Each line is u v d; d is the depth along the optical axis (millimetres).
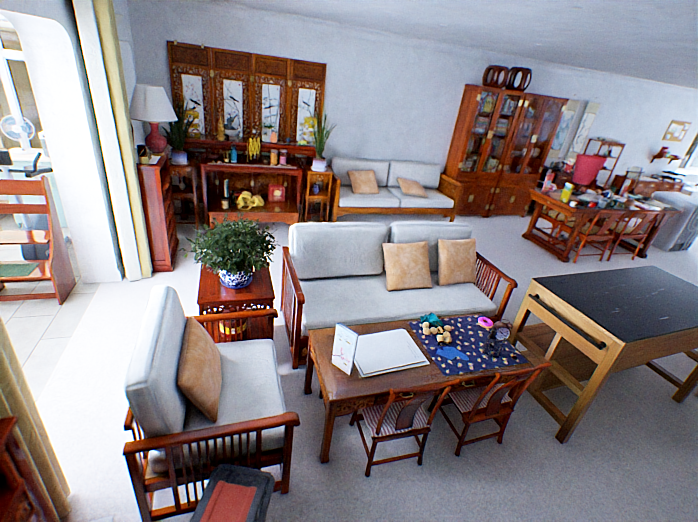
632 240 6389
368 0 2900
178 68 4368
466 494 2033
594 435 2508
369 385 1950
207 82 4525
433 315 2556
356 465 2102
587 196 5380
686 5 1874
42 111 2631
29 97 5039
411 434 1999
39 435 1532
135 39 4152
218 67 4490
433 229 3237
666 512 2086
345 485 1993
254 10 4279
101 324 2866
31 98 5050
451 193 5803
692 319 2310
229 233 2205
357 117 5342
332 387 1906
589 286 2544
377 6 3100
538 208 5551
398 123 5574
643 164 7609
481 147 5946
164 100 3232
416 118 5622
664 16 2141
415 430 2009
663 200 6081
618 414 2709
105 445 2023
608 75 6199
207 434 1532
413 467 2135
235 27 4378
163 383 1472
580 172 5259
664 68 4509
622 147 6780
